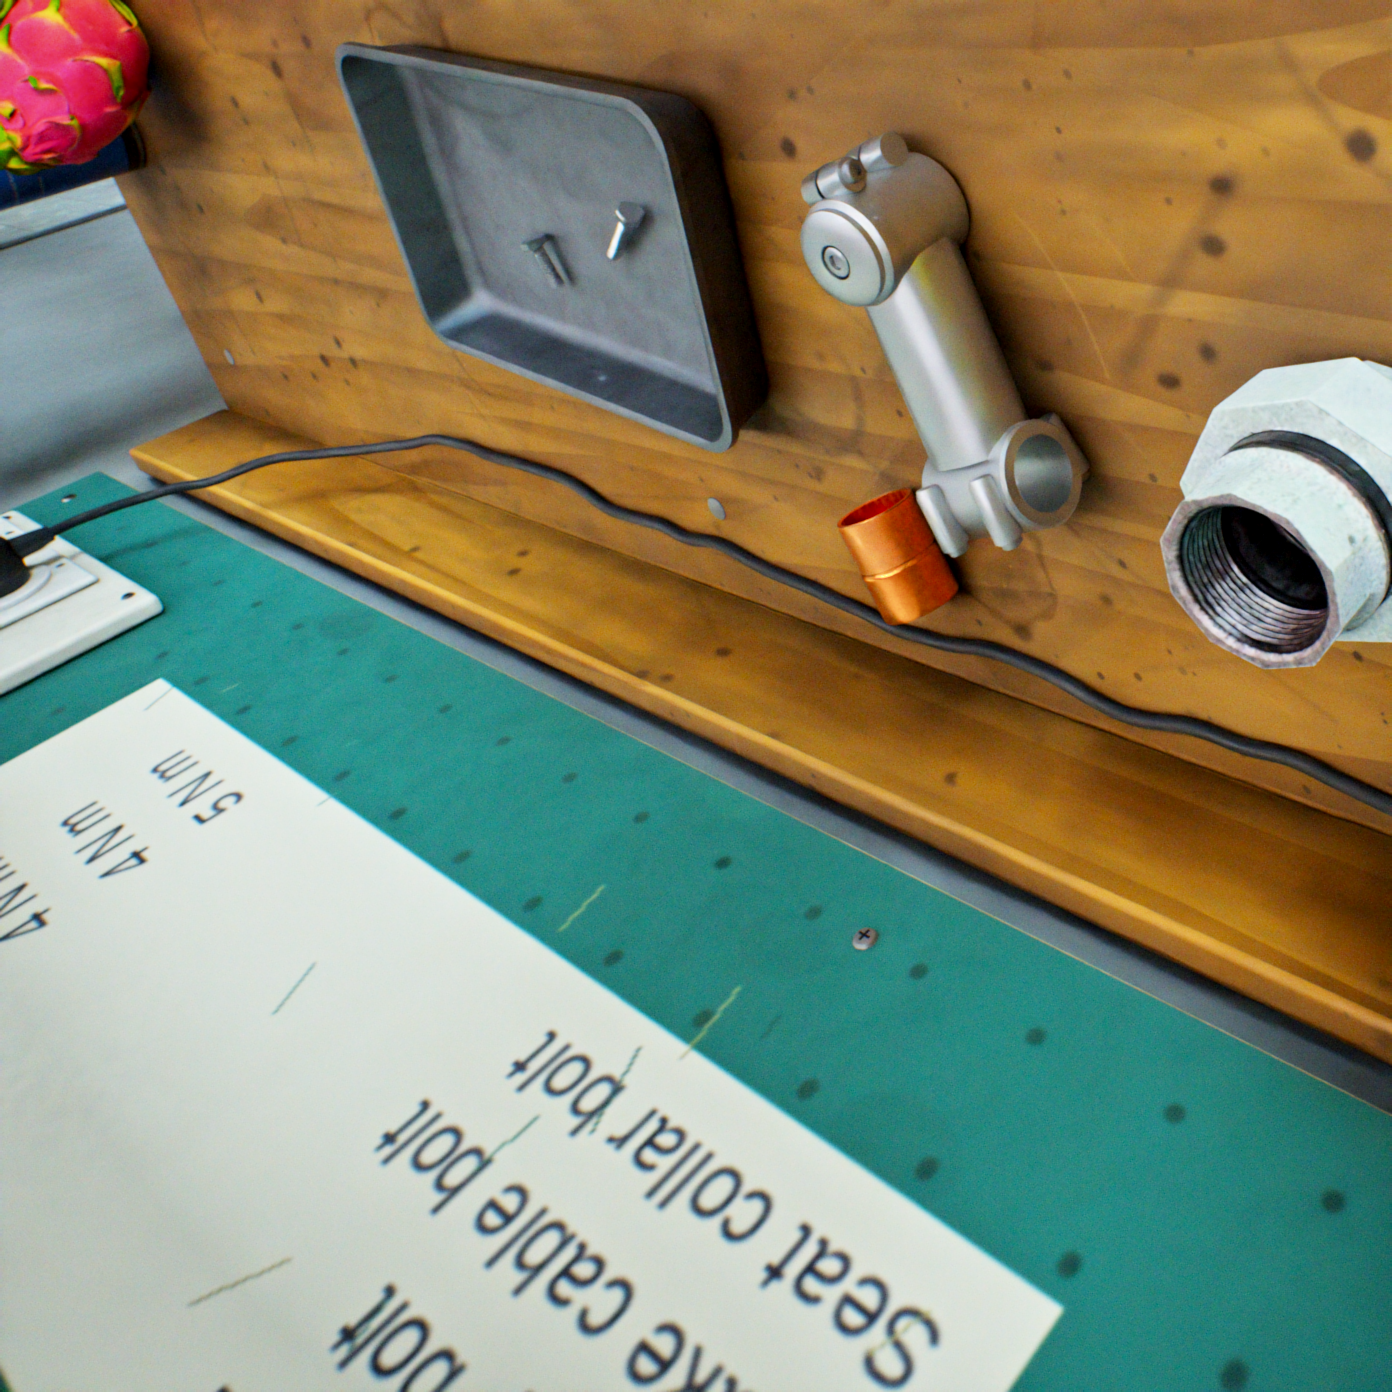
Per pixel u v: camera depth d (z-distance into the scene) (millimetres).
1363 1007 397
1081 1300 341
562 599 680
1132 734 517
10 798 614
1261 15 344
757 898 483
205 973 495
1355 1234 345
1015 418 439
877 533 509
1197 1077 391
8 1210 417
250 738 625
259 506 841
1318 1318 328
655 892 494
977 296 440
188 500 944
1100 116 390
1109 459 454
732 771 587
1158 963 460
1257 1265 342
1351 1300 331
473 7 561
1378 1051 397
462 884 515
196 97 778
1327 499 324
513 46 556
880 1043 420
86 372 1244
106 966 506
